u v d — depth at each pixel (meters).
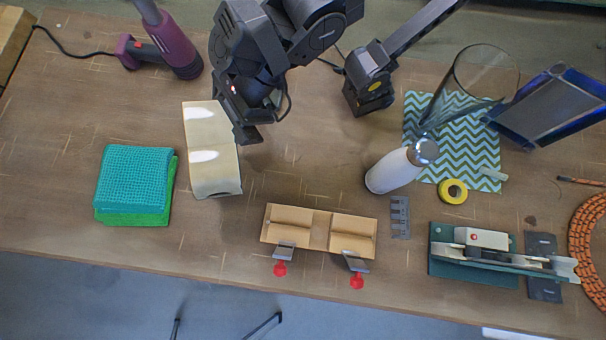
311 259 0.592
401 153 0.436
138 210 0.591
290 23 0.340
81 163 0.639
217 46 0.313
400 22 1.824
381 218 0.618
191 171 0.415
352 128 0.675
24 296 1.354
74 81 0.693
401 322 1.353
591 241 0.614
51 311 1.339
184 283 1.381
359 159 0.654
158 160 0.615
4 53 0.718
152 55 0.653
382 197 0.631
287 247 0.481
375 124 0.678
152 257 0.588
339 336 1.332
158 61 0.674
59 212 0.609
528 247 0.602
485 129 0.678
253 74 0.341
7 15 0.740
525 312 0.574
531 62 1.760
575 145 0.673
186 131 0.423
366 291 0.578
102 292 1.364
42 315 1.334
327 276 0.584
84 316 1.336
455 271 0.584
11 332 1.314
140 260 0.586
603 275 0.596
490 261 0.484
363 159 0.654
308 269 0.587
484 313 0.572
